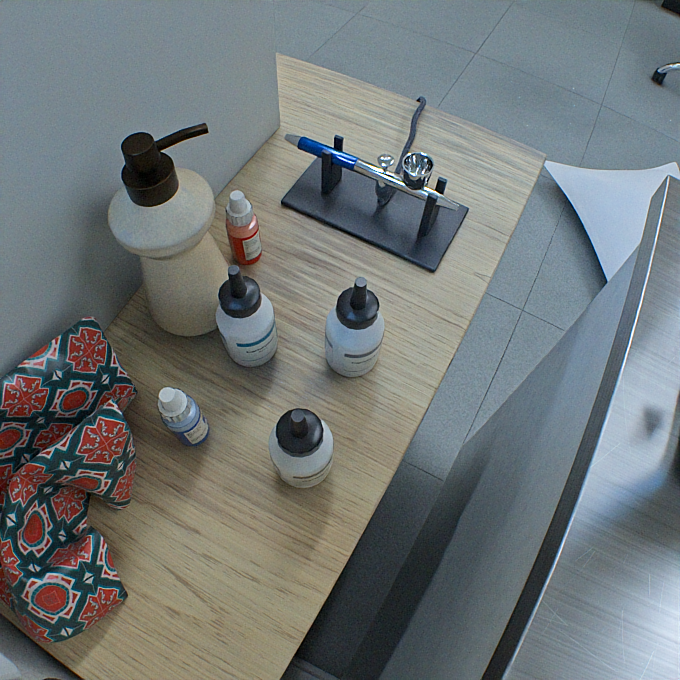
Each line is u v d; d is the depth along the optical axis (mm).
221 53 381
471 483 747
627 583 267
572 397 452
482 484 662
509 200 493
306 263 453
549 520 348
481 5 2049
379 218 469
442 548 692
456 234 472
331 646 998
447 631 436
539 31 1980
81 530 342
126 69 303
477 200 491
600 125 1721
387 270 452
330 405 397
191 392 398
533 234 1481
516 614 281
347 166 444
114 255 385
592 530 281
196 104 387
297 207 473
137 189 289
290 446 301
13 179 266
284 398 398
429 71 1805
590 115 1743
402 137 526
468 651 351
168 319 390
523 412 640
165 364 407
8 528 279
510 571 368
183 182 317
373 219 469
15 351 329
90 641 313
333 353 380
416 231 464
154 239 308
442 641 432
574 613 260
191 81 367
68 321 369
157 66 327
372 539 1101
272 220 473
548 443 456
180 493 363
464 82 1785
